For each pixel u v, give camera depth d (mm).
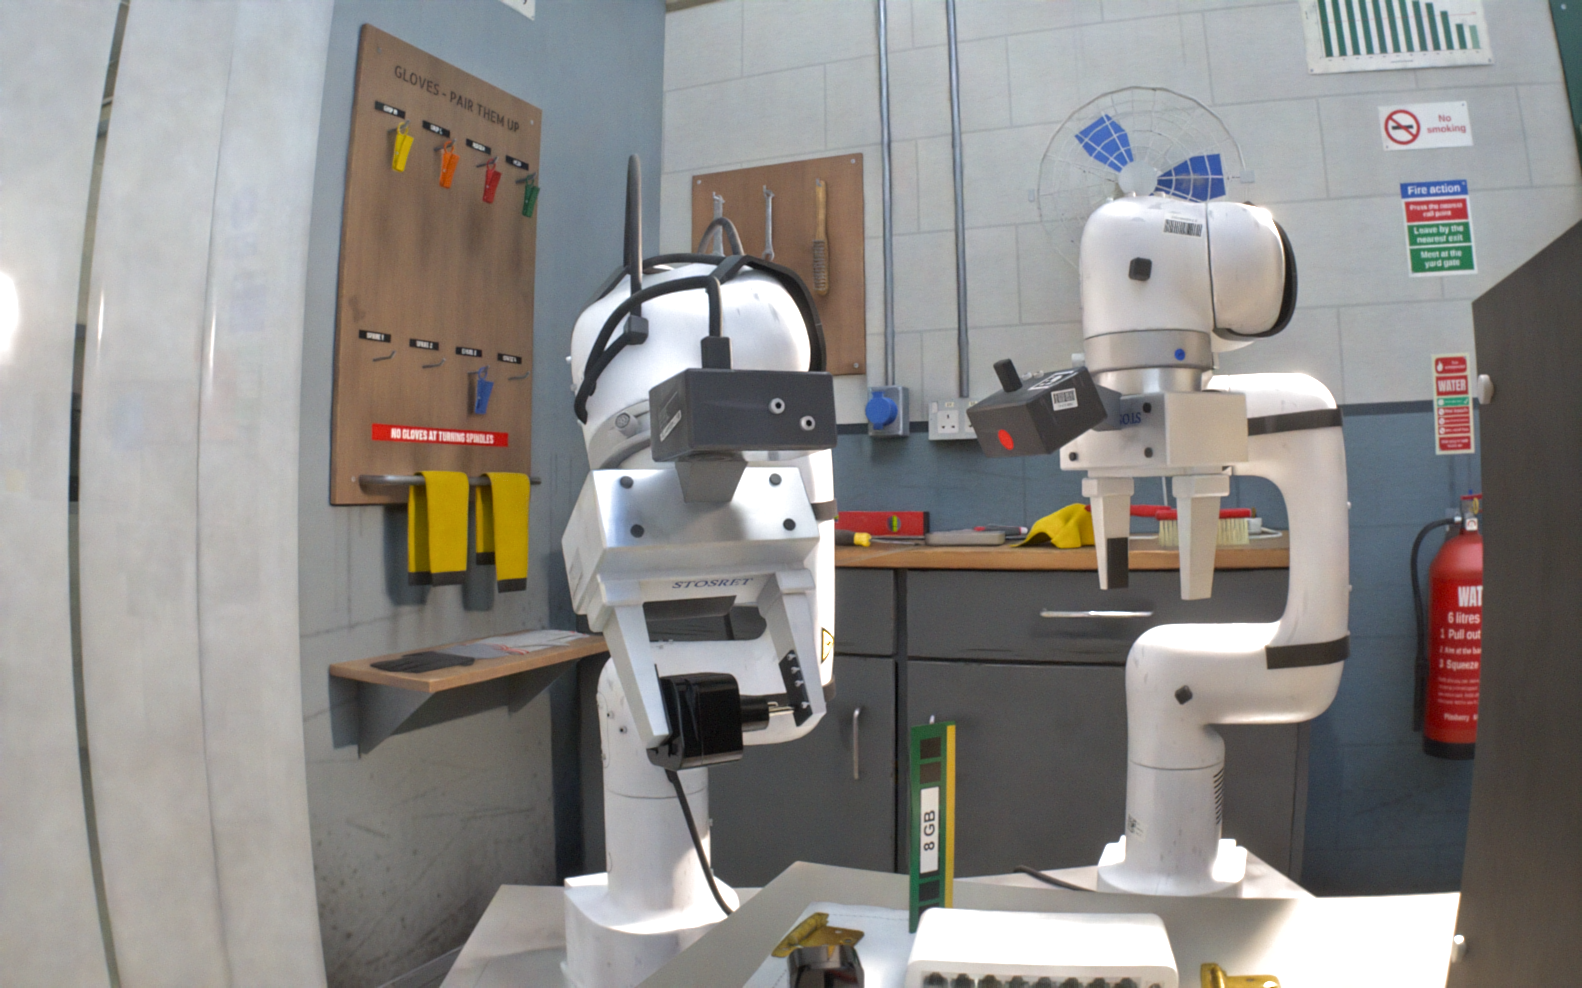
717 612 494
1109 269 580
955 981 480
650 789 707
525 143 2048
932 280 2287
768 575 474
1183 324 566
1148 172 1811
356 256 1613
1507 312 372
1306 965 477
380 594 1646
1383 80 1936
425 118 1774
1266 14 2045
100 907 1829
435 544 1639
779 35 2502
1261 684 719
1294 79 2012
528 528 1872
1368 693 1837
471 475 1855
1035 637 1643
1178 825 732
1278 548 1500
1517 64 1819
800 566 481
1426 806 1757
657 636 1914
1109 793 1566
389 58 1688
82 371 3635
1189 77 2102
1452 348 1841
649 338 500
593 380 488
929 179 2313
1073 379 540
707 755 406
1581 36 1747
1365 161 1941
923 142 2327
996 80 2272
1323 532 713
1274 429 735
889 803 1707
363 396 1616
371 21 1672
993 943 491
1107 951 472
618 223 2402
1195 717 744
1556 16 1772
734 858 1808
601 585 430
